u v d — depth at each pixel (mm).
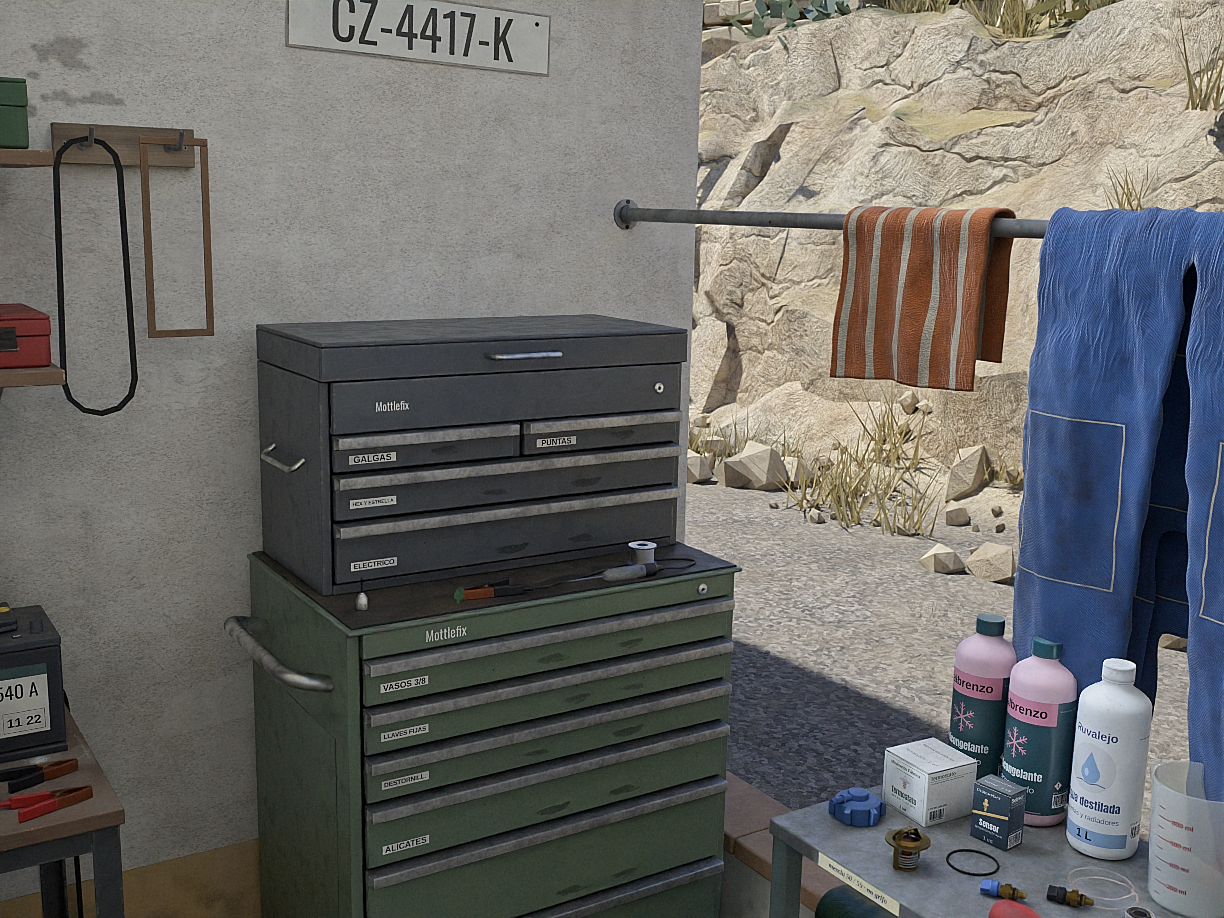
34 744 1826
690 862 2268
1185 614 1639
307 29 2137
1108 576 1616
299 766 2064
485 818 2003
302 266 2205
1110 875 1569
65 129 1951
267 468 2142
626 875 2179
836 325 2004
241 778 2307
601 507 2199
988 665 1734
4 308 1835
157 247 2070
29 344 1749
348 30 2174
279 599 2082
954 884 1539
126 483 2108
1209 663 1513
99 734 2156
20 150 1661
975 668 1742
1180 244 1508
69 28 1946
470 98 2319
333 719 1910
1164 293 1522
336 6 2156
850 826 1678
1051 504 1656
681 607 2128
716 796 2260
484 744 1954
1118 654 1624
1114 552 1607
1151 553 1642
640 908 2209
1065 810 1696
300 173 2175
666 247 2606
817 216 2060
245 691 2283
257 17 2093
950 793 1692
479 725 1967
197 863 2288
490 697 1945
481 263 2388
